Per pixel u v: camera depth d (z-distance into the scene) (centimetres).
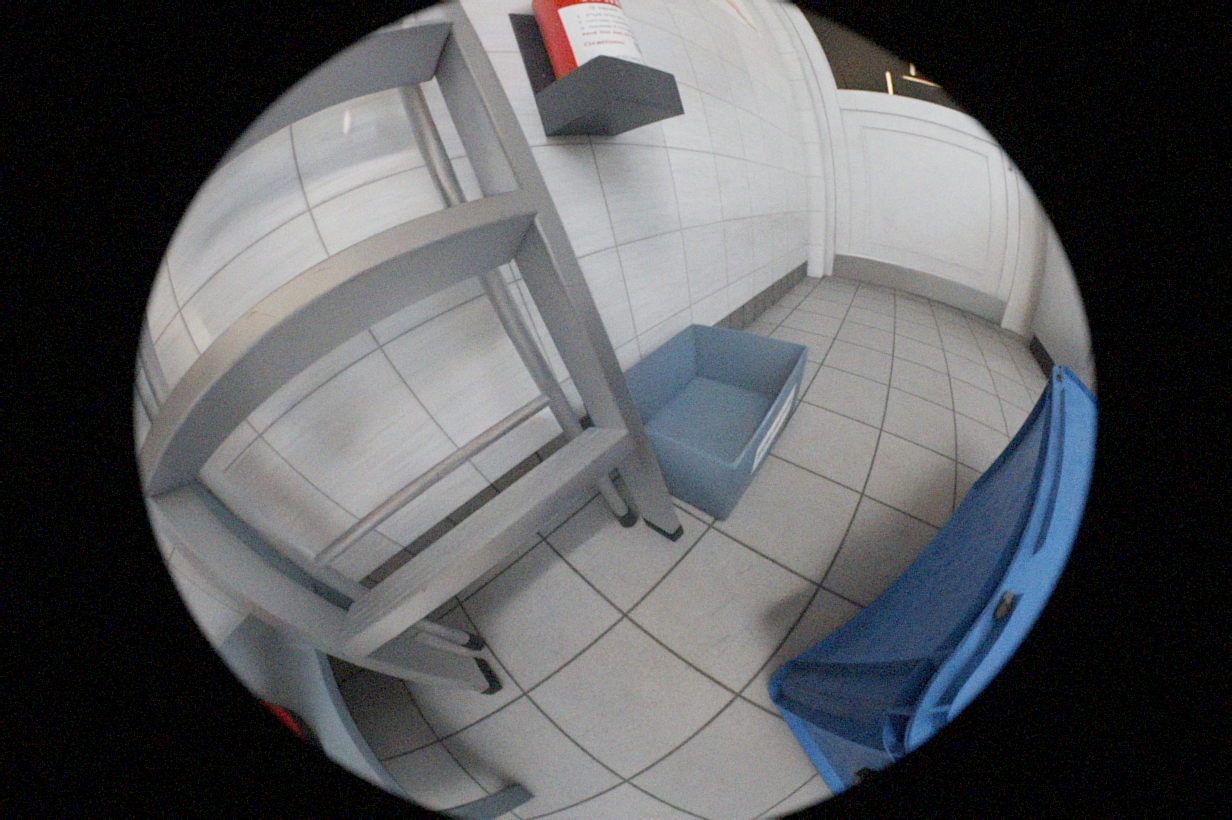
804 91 56.6
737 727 18.0
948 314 78.9
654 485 33.3
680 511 46.7
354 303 12.4
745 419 59.5
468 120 12.6
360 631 13.5
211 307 10.3
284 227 13.8
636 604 35.6
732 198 61.9
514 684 27.0
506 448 46.8
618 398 26.0
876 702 6.0
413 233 11.8
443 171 15.9
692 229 56.5
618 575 39.8
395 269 12.4
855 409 54.6
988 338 59.9
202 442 6.9
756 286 89.9
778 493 44.8
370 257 10.7
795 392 52.2
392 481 34.3
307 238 16.5
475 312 34.7
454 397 37.3
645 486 34.1
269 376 10.6
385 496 34.0
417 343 31.0
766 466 49.7
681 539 42.6
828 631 25.1
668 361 62.8
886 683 7.0
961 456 35.9
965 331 66.9
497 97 10.9
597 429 31.4
